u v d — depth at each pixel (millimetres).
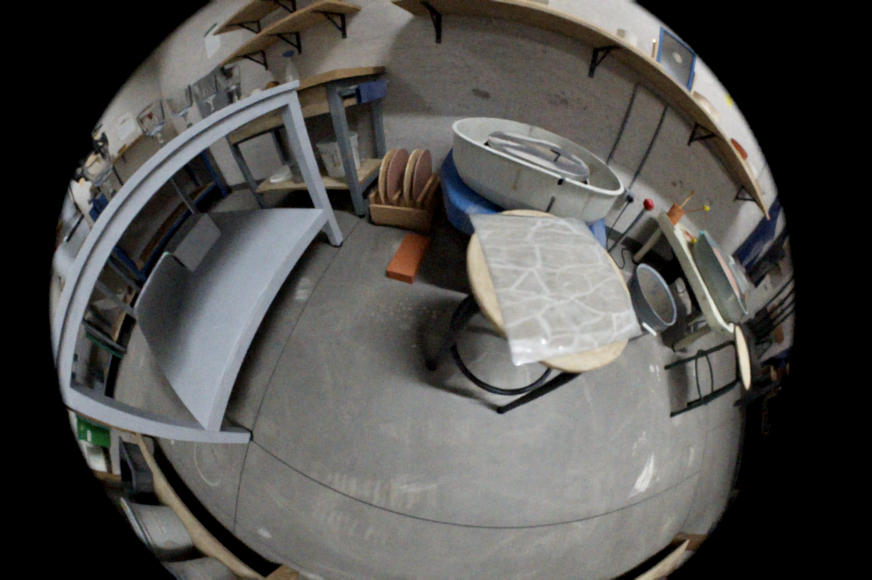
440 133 865
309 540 330
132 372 493
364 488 467
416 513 427
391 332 729
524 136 482
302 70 548
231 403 564
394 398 618
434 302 786
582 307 240
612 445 469
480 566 292
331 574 248
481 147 346
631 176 628
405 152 831
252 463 458
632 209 772
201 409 344
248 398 584
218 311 507
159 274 634
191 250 570
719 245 428
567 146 504
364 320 752
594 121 515
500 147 403
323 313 766
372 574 274
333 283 835
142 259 738
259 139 967
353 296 802
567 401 585
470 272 271
